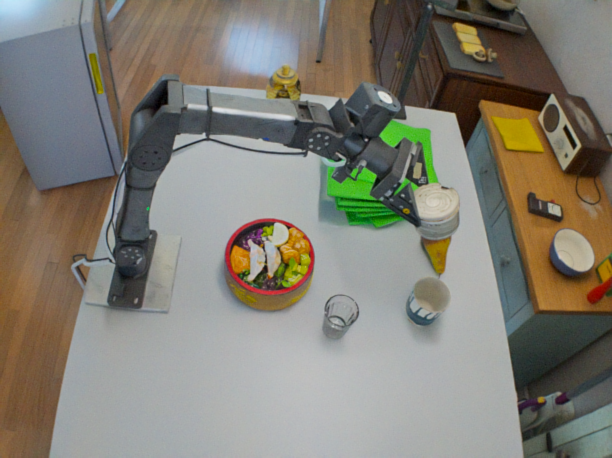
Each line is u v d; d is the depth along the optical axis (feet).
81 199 6.690
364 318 3.163
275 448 2.599
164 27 9.534
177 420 2.616
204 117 2.067
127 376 2.723
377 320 3.166
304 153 2.377
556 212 3.845
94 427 2.503
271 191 3.694
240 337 2.979
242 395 2.763
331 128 2.307
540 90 4.728
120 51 8.898
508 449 2.713
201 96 2.081
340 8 10.773
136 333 2.895
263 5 10.456
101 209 6.634
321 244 3.466
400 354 3.040
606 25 4.140
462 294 3.361
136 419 2.579
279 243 3.139
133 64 8.671
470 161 5.132
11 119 5.388
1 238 6.107
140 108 2.150
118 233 2.628
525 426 4.332
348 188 3.426
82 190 6.787
